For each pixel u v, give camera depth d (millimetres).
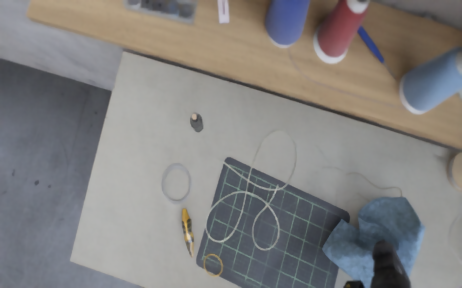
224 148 868
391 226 755
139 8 454
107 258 823
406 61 443
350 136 874
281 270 816
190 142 870
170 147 868
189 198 847
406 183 854
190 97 890
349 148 869
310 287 810
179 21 451
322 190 851
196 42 446
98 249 826
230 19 451
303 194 846
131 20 451
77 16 452
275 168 860
